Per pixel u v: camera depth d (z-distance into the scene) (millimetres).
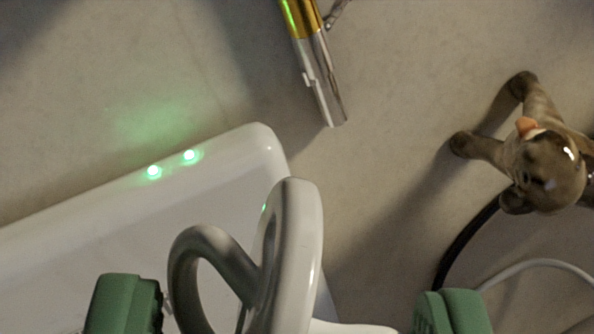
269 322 135
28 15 330
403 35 378
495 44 393
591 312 496
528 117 353
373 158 404
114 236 350
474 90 402
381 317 453
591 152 372
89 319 149
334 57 363
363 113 391
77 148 361
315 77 361
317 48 353
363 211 417
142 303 152
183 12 346
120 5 337
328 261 426
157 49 350
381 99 390
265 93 373
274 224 154
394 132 401
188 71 358
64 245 347
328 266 427
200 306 171
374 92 387
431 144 410
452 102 401
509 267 458
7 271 345
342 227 418
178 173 352
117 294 153
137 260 358
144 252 357
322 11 362
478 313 155
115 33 342
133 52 348
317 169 399
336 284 434
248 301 148
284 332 134
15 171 358
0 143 351
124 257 356
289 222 143
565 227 459
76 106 352
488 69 398
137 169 373
